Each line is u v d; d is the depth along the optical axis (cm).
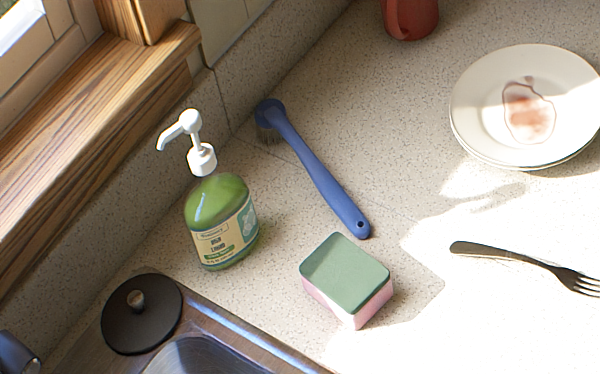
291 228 133.3
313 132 142.1
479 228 131.0
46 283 121.3
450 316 124.4
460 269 127.9
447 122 141.1
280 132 137.5
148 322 125.6
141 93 121.6
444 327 123.6
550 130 137.3
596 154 136.2
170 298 127.5
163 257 132.5
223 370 128.0
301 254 130.9
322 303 126.0
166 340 125.3
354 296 122.6
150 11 122.3
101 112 119.4
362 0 156.3
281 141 141.7
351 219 131.2
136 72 122.6
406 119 142.0
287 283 128.7
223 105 139.3
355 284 123.6
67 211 121.6
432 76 146.1
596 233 129.4
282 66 147.0
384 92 145.2
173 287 128.5
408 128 141.1
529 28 150.1
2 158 117.0
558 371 119.4
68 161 115.6
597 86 139.2
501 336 122.4
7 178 115.2
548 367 119.7
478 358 121.0
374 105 143.9
